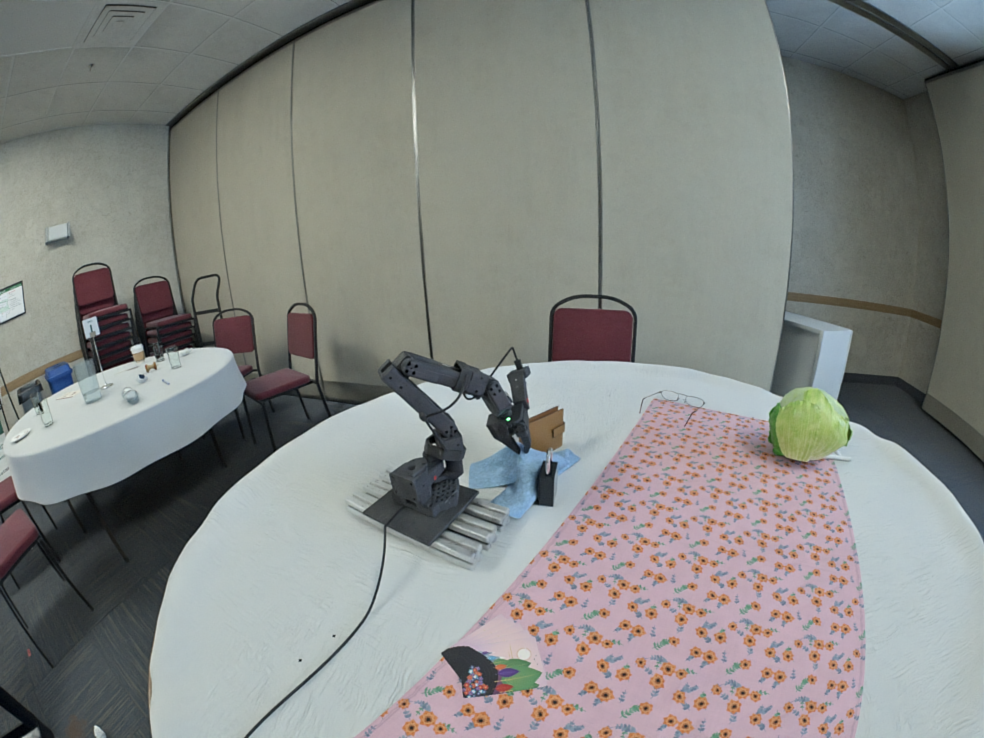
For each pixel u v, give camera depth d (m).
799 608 0.305
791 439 0.562
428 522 0.491
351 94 1.919
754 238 1.594
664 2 1.235
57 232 1.503
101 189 1.923
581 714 0.251
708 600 0.356
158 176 2.552
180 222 2.816
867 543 0.356
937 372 1.680
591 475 0.641
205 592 0.358
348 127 2.012
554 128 1.707
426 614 0.376
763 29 1.108
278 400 2.951
